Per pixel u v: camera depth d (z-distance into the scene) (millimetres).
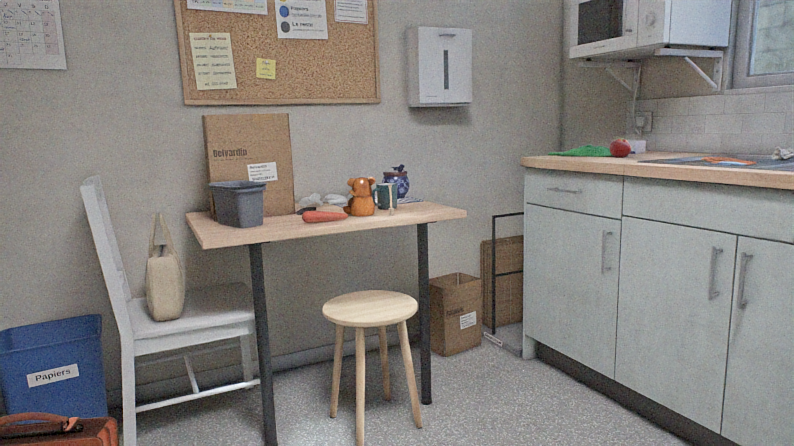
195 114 2090
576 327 2099
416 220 1882
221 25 2071
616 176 1842
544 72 2787
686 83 2210
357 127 2387
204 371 2253
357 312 1792
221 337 1779
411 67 2397
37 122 1872
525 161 2235
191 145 2101
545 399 2076
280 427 1941
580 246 2032
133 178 2030
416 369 2365
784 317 1398
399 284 2604
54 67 1861
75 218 1967
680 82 2234
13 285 1915
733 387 1544
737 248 1490
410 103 2443
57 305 1984
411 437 1852
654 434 1824
